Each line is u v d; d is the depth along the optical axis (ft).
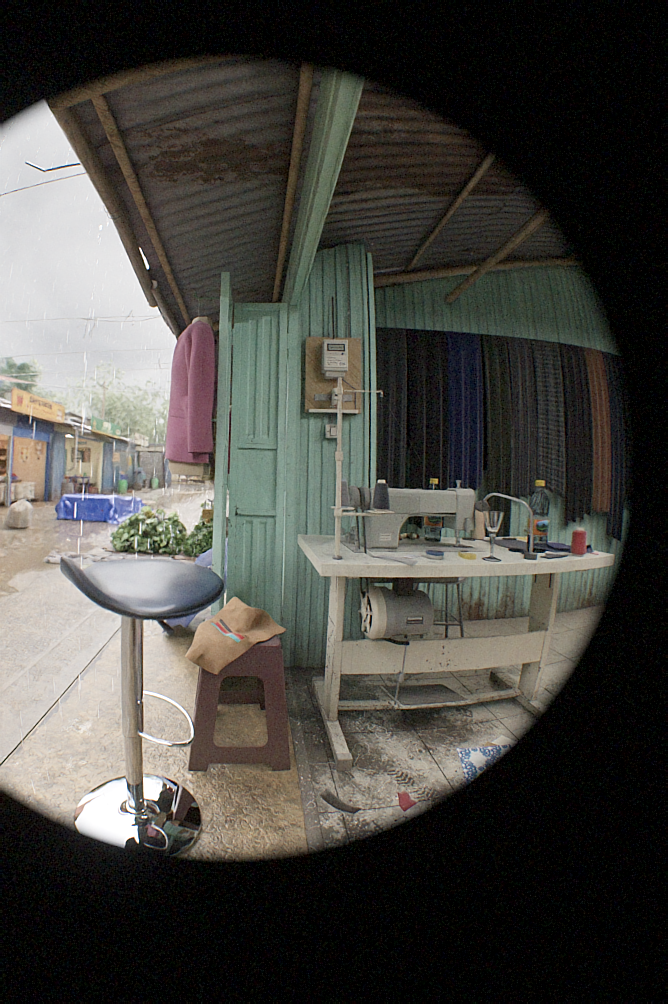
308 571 6.095
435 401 7.671
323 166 3.223
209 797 3.217
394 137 4.293
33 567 11.790
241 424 6.185
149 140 3.496
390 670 4.300
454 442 7.697
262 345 6.242
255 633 4.114
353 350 6.166
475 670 5.589
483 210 6.167
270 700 3.753
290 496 6.166
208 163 4.100
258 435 6.159
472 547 4.554
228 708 4.820
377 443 7.759
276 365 6.202
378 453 7.756
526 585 7.763
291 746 4.038
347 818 2.859
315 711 4.754
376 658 4.319
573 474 7.465
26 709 4.450
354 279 6.323
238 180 4.497
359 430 6.198
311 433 6.208
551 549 4.191
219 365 5.176
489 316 8.129
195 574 3.094
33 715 4.363
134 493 53.262
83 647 6.470
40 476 35.051
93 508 23.397
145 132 3.405
